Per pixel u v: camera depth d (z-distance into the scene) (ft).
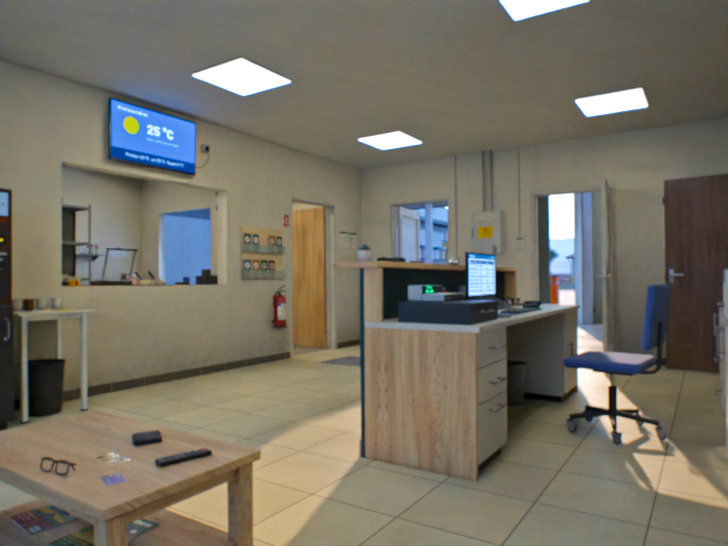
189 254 51.824
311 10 10.860
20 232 13.385
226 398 14.530
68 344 14.377
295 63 13.538
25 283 13.473
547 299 26.332
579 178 20.942
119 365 15.631
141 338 16.256
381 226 25.995
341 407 13.427
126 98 15.907
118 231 35.301
